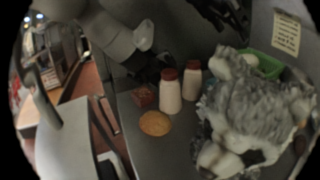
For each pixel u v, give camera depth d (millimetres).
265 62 505
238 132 73
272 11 372
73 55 2473
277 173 129
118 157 889
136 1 351
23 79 222
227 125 81
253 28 523
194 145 200
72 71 2221
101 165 709
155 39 448
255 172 126
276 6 335
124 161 983
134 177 851
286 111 56
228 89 88
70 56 2258
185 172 188
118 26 211
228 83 90
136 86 509
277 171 133
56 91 1567
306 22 193
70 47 2222
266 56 468
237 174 137
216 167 76
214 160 80
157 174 186
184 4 420
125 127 284
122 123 295
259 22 473
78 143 368
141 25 246
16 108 1303
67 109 532
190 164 201
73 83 2123
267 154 63
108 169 690
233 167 75
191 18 462
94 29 183
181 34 480
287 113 56
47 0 91
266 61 473
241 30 173
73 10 133
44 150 285
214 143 91
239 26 168
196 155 188
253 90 74
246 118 69
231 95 82
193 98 355
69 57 2189
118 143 1157
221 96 91
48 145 317
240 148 68
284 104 58
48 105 355
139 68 277
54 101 1336
